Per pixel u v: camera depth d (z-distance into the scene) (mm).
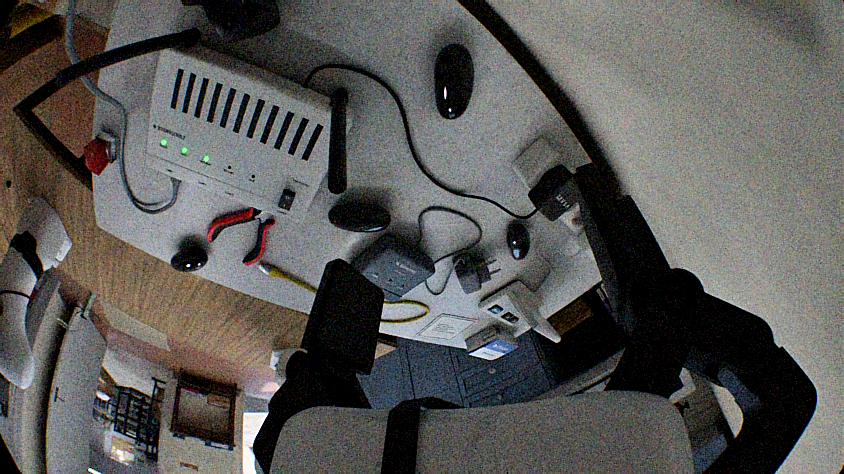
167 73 144
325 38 199
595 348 1422
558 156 284
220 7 101
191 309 515
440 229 387
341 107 189
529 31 207
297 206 271
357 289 113
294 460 51
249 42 181
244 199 250
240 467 2095
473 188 348
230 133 201
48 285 833
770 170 57
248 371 2381
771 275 87
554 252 482
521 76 255
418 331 587
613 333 1376
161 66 137
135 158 208
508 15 208
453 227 389
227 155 214
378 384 1922
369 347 107
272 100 194
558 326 1215
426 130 283
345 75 227
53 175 187
